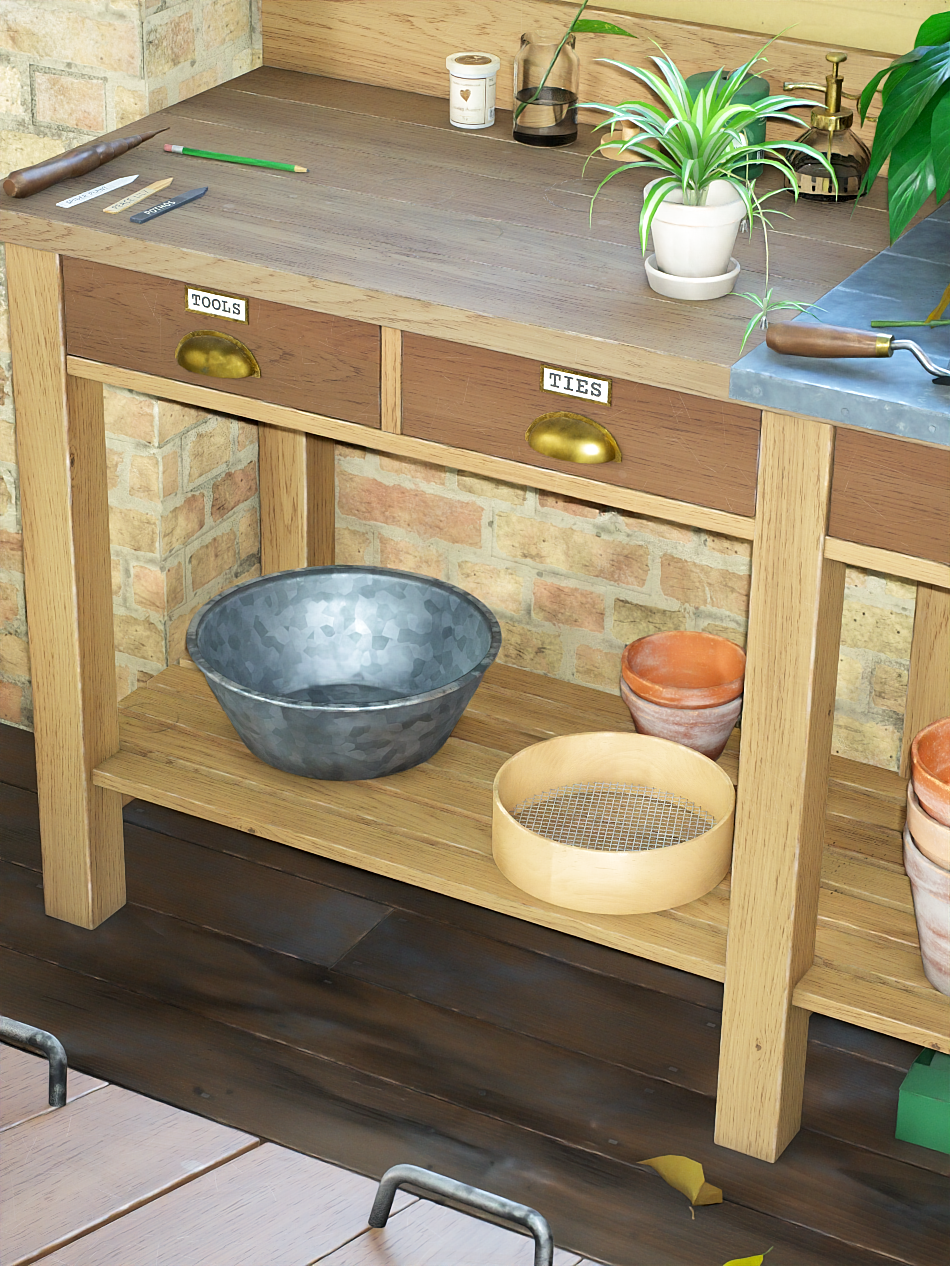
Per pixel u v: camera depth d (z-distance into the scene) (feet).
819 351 8.509
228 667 11.049
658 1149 9.859
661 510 8.990
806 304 8.587
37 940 10.939
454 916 11.138
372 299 9.054
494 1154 9.820
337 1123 9.958
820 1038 10.459
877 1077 10.255
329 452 11.735
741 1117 9.778
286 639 11.280
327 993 10.657
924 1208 9.603
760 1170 9.767
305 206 9.733
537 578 11.643
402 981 10.737
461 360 9.138
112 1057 10.279
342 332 9.323
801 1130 9.968
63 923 11.046
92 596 10.445
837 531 8.708
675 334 8.735
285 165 10.056
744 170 10.031
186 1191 5.558
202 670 10.540
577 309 8.910
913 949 9.771
